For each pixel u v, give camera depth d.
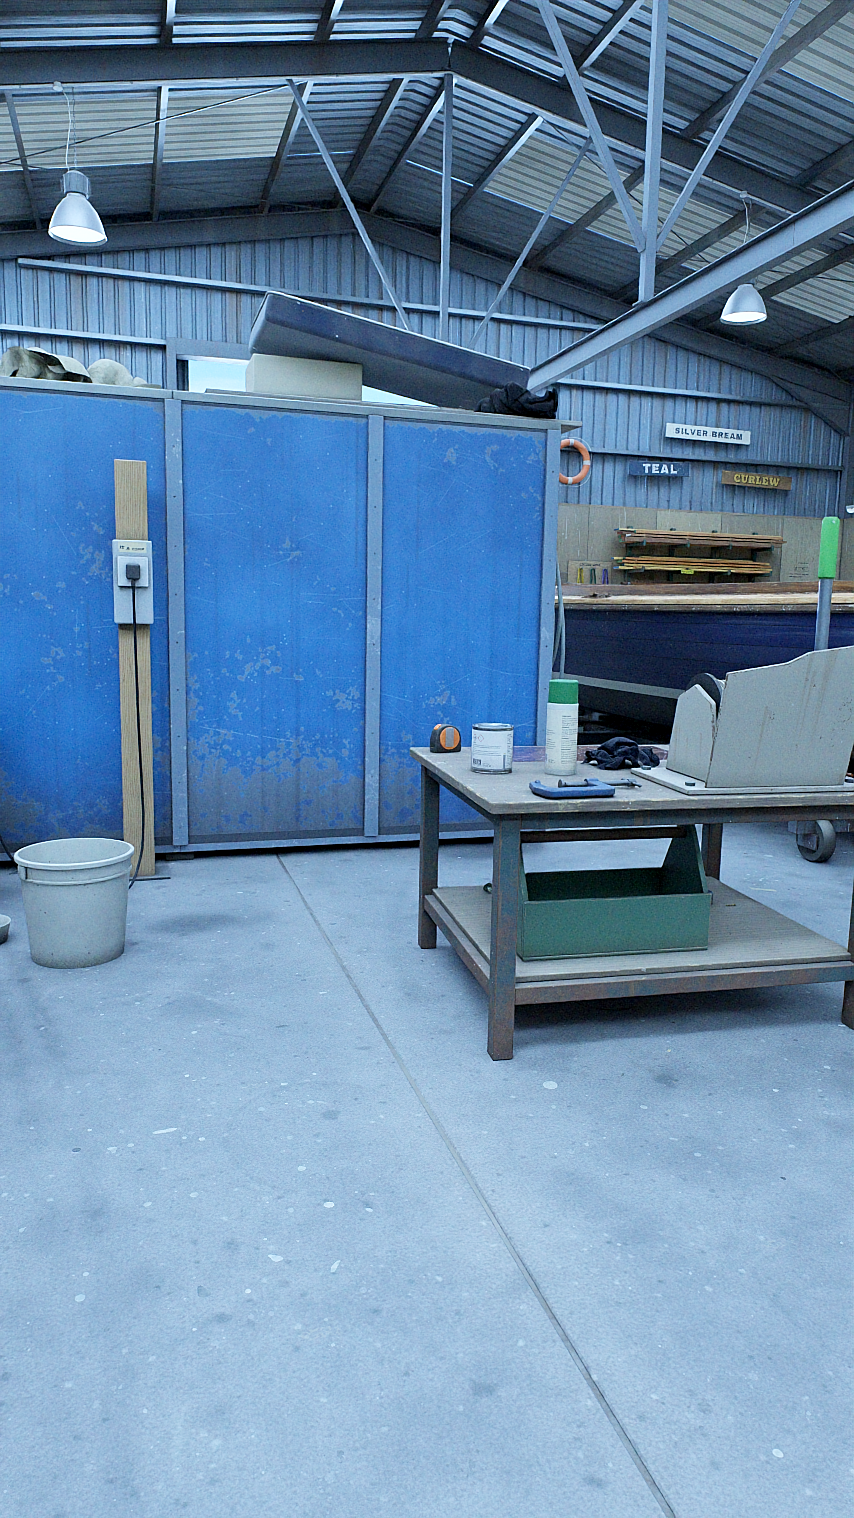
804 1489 0.955
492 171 11.294
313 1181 1.453
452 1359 1.112
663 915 1.997
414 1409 1.041
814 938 2.123
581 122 9.516
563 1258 1.291
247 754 3.259
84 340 12.422
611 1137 1.592
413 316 13.545
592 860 3.389
